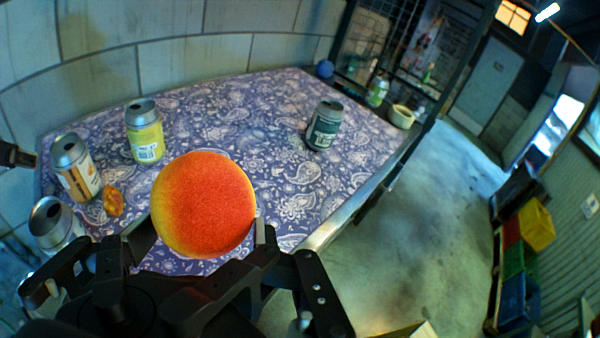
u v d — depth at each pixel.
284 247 0.332
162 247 0.275
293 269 0.100
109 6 0.311
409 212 1.702
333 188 0.453
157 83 0.549
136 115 0.289
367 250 1.349
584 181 0.922
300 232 0.359
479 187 2.378
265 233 0.132
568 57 1.662
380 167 0.550
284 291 1.047
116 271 0.064
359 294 1.117
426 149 2.634
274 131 0.544
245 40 0.689
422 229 1.597
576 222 0.869
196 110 0.529
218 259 0.290
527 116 2.958
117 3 0.322
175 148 0.419
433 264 1.366
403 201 1.782
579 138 1.148
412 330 0.309
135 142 0.316
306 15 0.804
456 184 2.242
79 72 0.345
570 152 1.289
